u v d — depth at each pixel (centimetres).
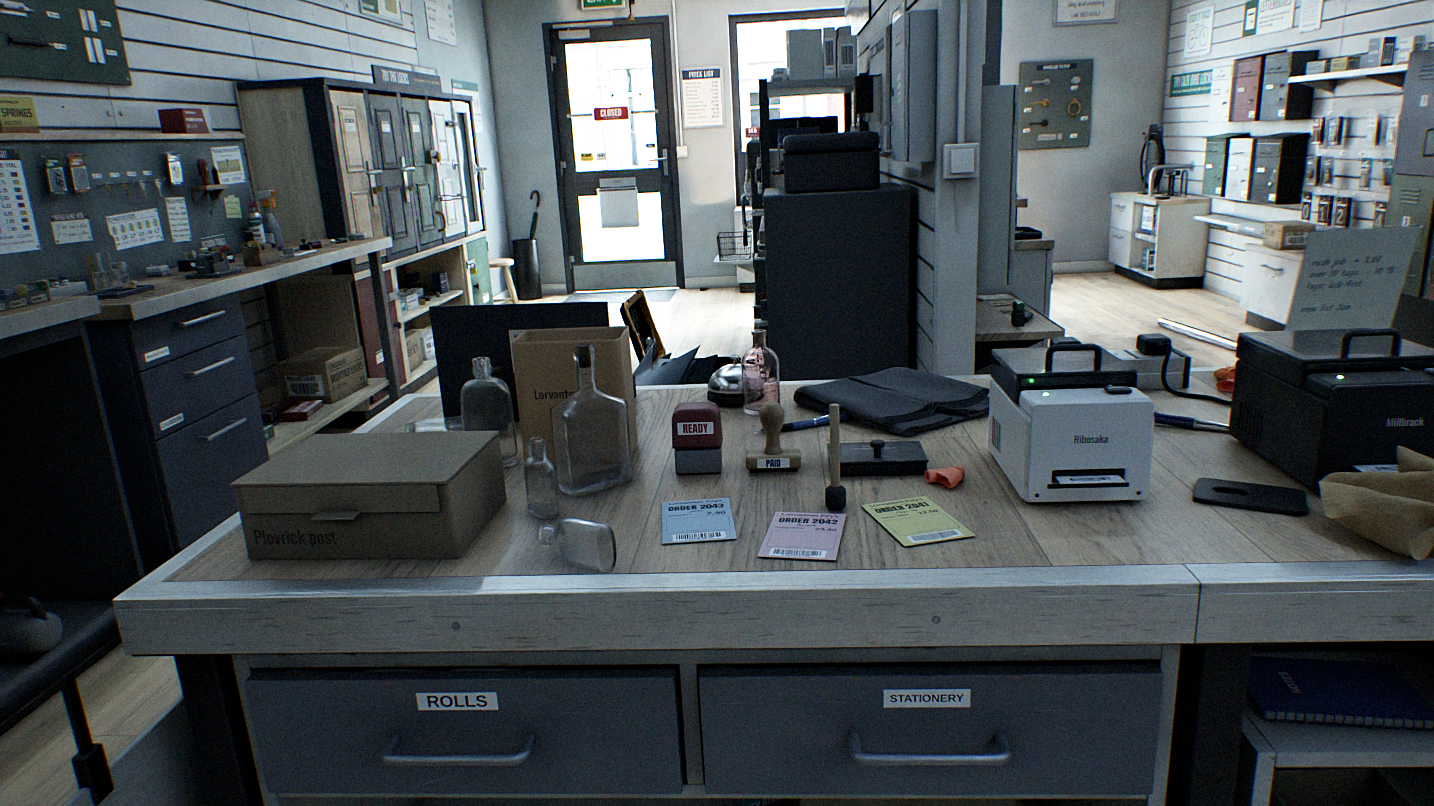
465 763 83.8
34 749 203.5
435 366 522.7
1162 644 81.9
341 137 406.2
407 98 480.3
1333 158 492.3
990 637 78.9
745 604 79.6
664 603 80.1
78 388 232.8
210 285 273.5
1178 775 86.9
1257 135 582.5
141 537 261.0
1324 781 99.6
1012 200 241.7
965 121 232.3
